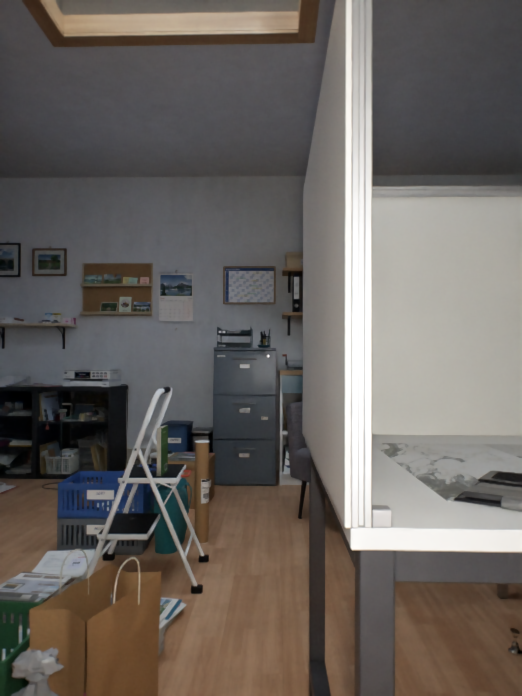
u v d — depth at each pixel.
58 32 2.626
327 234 0.692
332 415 0.623
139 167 4.437
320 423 0.779
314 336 0.900
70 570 2.179
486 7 2.453
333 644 1.682
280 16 2.623
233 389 3.959
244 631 1.762
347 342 0.516
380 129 3.708
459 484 0.706
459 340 1.243
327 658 1.600
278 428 4.571
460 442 1.118
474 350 1.241
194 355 4.609
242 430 3.950
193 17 2.638
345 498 0.513
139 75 3.040
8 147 4.048
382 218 1.254
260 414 3.948
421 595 2.050
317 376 0.835
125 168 4.461
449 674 1.520
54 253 4.645
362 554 0.521
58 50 2.805
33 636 1.187
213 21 2.634
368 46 0.522
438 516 0.554
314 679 1.121
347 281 0.517
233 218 4.624
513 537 0.507
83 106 3.405
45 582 1.954
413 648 1.661
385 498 0.630
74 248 4.666
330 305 0.651
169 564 2.358
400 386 1.244
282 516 3.134
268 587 2.117
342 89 0.547
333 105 0.630
